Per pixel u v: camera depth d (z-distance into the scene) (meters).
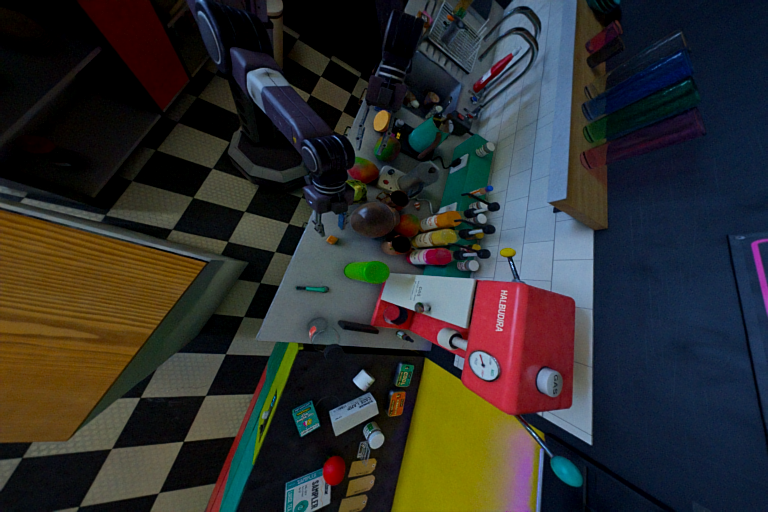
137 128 1.105
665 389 0.318
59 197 0.931
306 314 0.582
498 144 0.865
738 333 0.287
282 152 1.256
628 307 0.383
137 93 1.023
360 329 0.580
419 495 0.576
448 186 0.863
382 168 0.737
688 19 0.478
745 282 0.291
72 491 0.921
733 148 0.352
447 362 0.668
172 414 1.088
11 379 0.440
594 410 0.369
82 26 0.736
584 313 0.426
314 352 0.596
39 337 0.463
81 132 1.013
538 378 0.278
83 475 0.939
